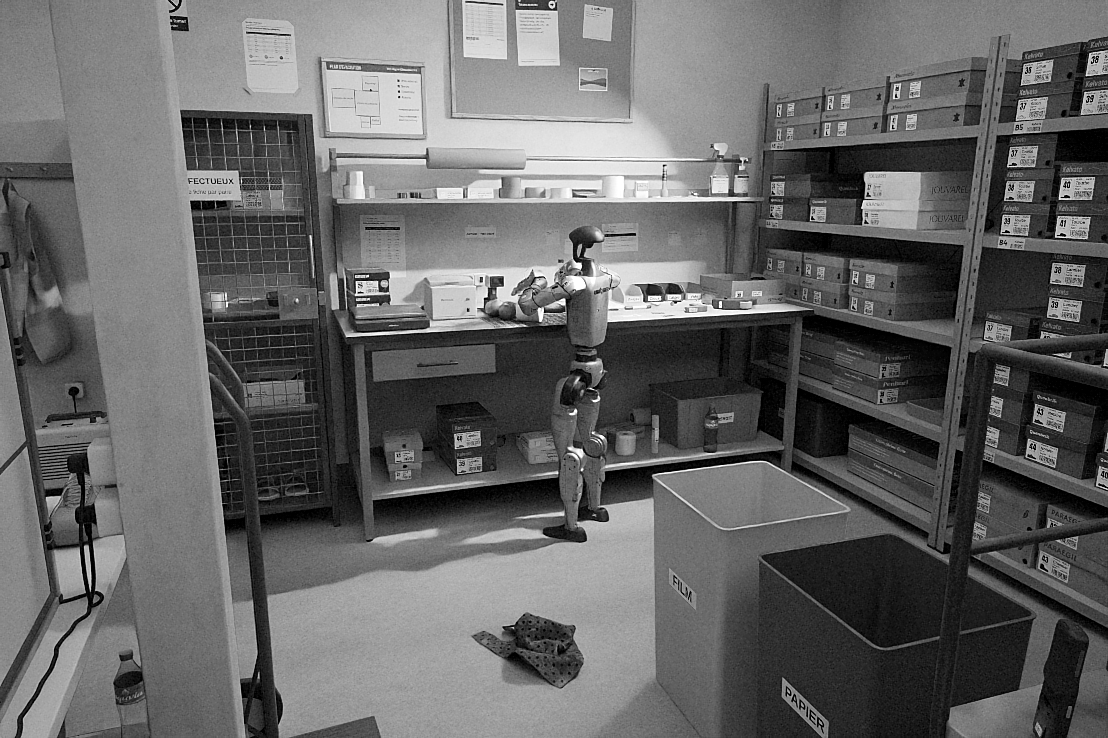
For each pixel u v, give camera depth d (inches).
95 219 46.85
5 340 48.86
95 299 47.78
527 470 145.51
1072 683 47.81
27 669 47.53
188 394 50.68
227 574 57.86
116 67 45.52
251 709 84.29
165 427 50.68
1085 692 55.25
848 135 145.54
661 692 94.96
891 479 144.59
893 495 144.47
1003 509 120.65
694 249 173.19
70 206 133.08
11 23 125.11
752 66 168.02
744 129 170.69
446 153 143.65
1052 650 49.41
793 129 161.26
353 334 125.84
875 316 142.96
